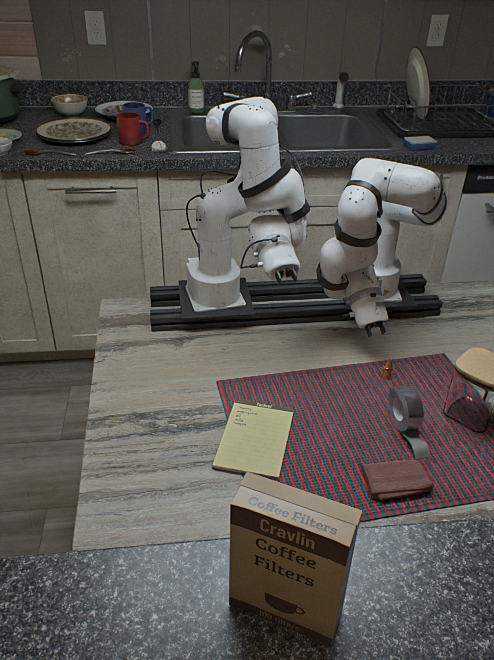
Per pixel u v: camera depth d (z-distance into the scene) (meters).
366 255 1.308
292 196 1.258
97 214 2.198
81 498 1.082
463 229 2.399
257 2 2.397
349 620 0.756
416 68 2.278
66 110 2.358
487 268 2.517
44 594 0.774
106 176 2.115
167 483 1.114
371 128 2.392
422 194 1.215
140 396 1.305
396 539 0.853
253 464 1.142
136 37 2.418
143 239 2.265
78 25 2.373
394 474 1.122
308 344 1.475
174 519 1.050
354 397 1.317
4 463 2.144
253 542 0.680
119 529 1.031
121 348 1.442
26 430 2.277
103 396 1.302
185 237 2.288
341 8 2.443
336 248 1.313
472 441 1.219
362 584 0.796
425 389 1.345
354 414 1.273
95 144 2.163
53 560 0.813
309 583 0.678
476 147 2.242
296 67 2.548
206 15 2.402
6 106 2.259
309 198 2.247
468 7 2.497
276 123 1.212
